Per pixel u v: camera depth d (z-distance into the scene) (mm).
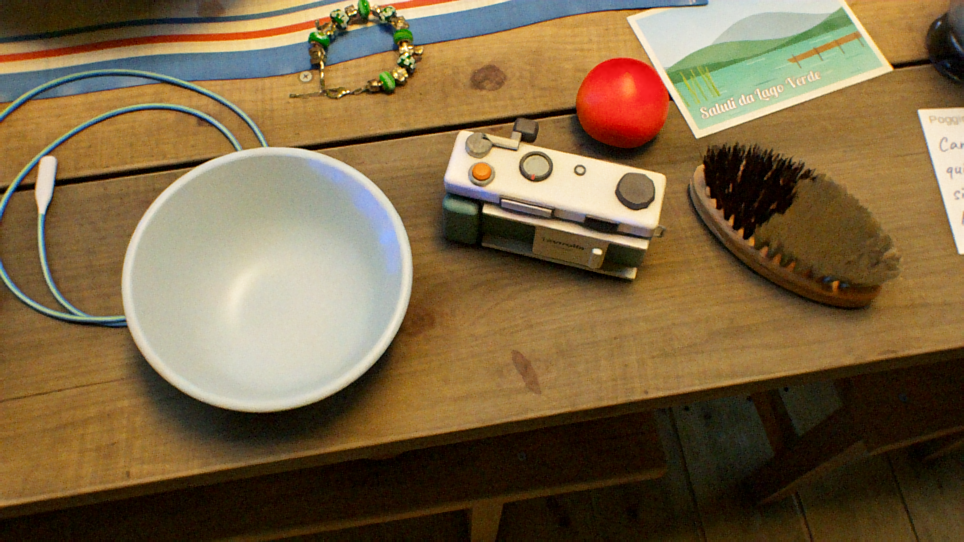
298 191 542
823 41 645
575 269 573
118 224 581
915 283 572
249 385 516
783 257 539
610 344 553
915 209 593
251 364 533
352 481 825
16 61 628
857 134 616
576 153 607
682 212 590
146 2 650
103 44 635
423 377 543
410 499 819
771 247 541
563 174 524
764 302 566
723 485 1275
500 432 552
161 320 505
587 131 594
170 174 596
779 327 559
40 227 572
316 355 537
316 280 557
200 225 533
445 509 831
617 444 842
